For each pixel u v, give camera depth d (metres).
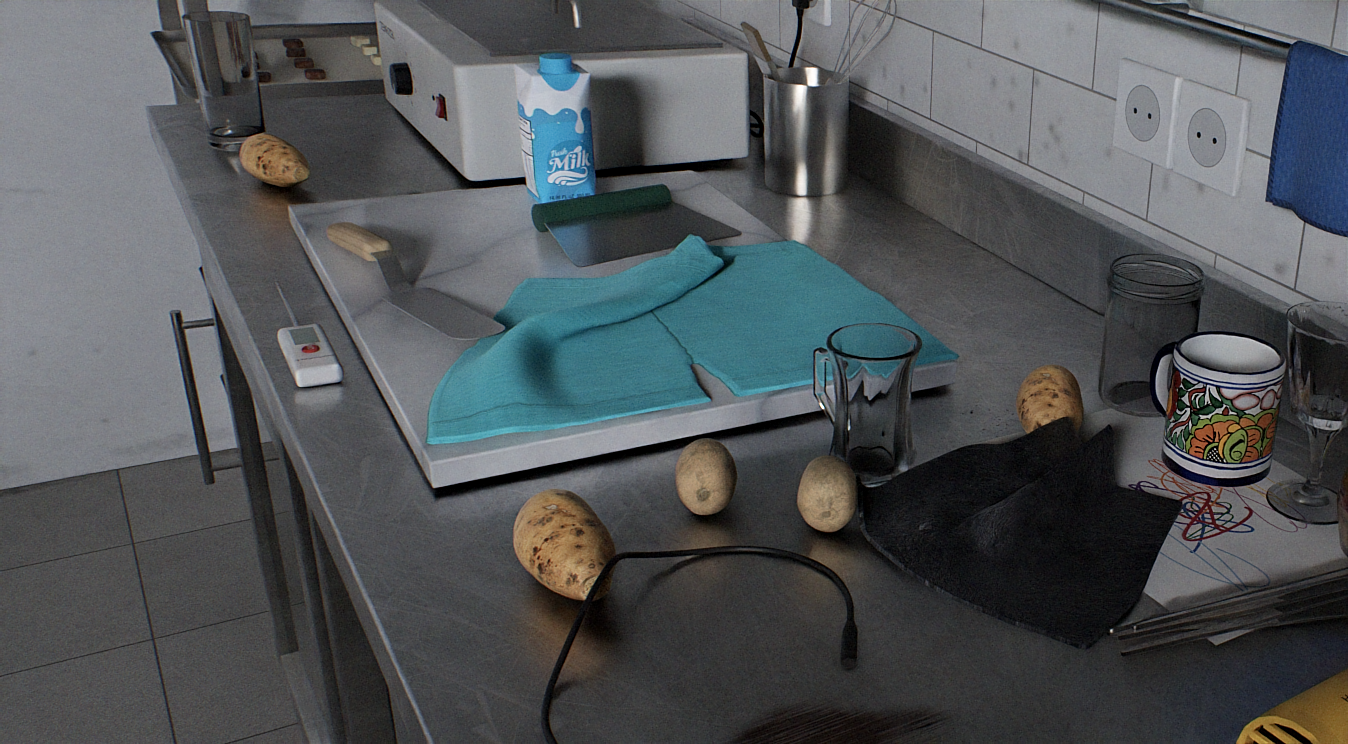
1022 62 1.391
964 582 0.862
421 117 1.609
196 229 1.348
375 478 0.919
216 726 1.981
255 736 1.969
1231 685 0.796
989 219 1.449
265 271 1.228
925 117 1.566
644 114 1.576
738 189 1.581
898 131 1.571
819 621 0.816
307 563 1.333
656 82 1.571
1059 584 0.870
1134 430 1.093
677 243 1.318
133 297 2.508
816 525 0.894
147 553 2.356
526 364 0.999
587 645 0.774
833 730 0.726
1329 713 0.675
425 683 0.731
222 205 1.374
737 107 1.642
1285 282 1.144
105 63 2.354
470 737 0.696
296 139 1.600
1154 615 0.831
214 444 2.683
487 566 0.836
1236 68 1.144
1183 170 1.208
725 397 1.026
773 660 0.777
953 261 1.423
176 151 1.517
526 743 0.696
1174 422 1.018
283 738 1.971
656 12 1.777
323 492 0.897
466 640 0.768
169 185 2.477
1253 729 0.682
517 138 1.500
